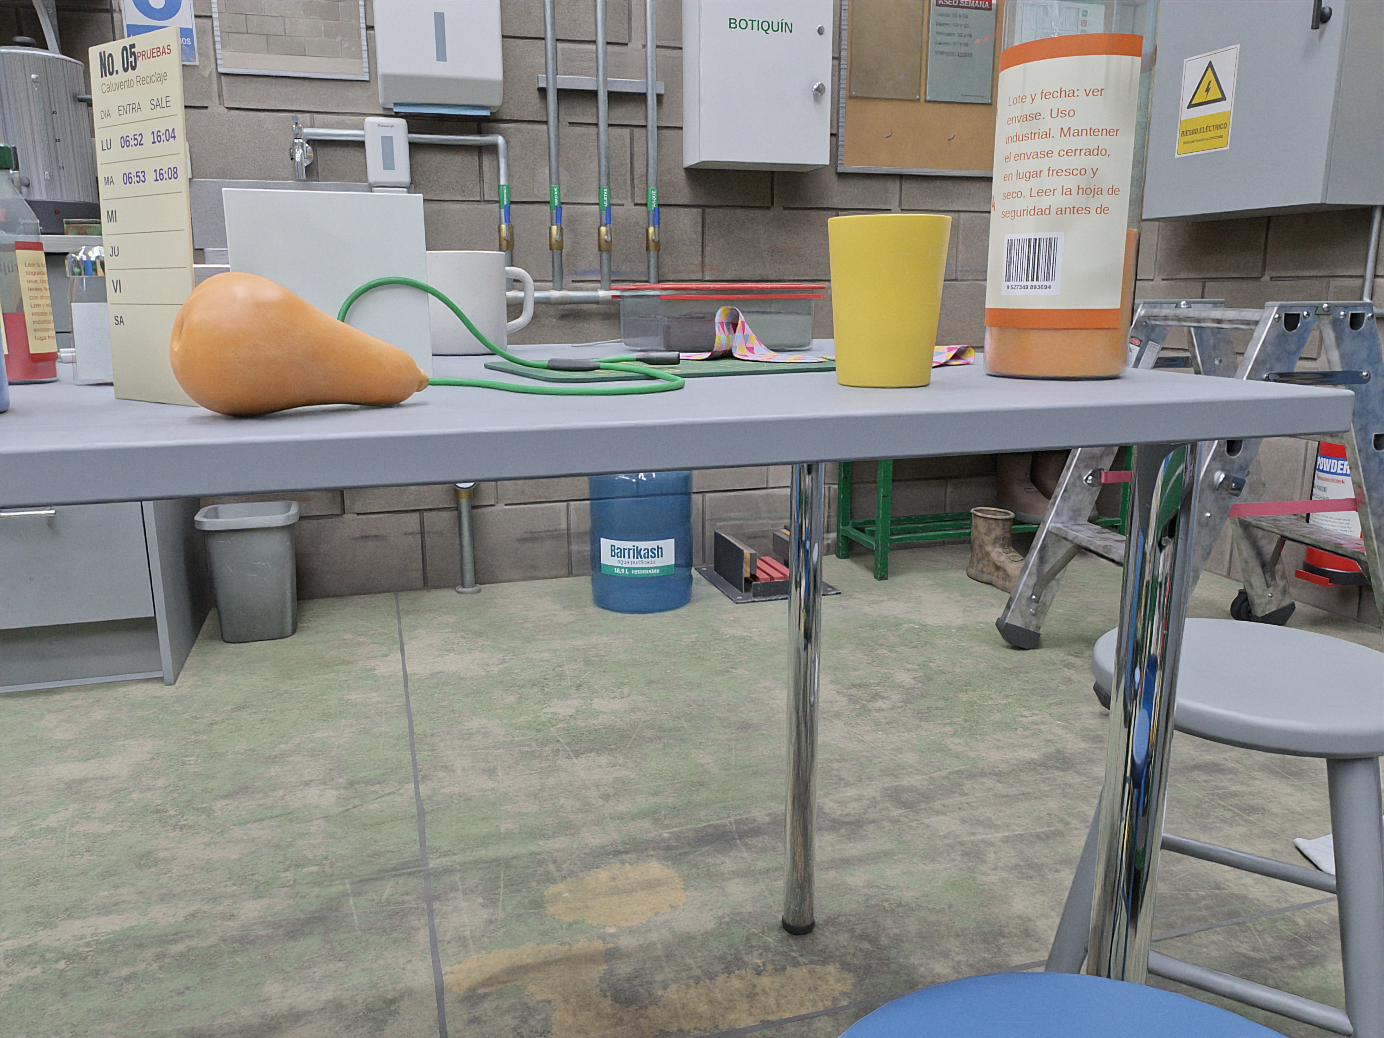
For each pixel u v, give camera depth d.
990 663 2.251
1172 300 2.216
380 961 1.259
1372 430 1.925
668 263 2.835
